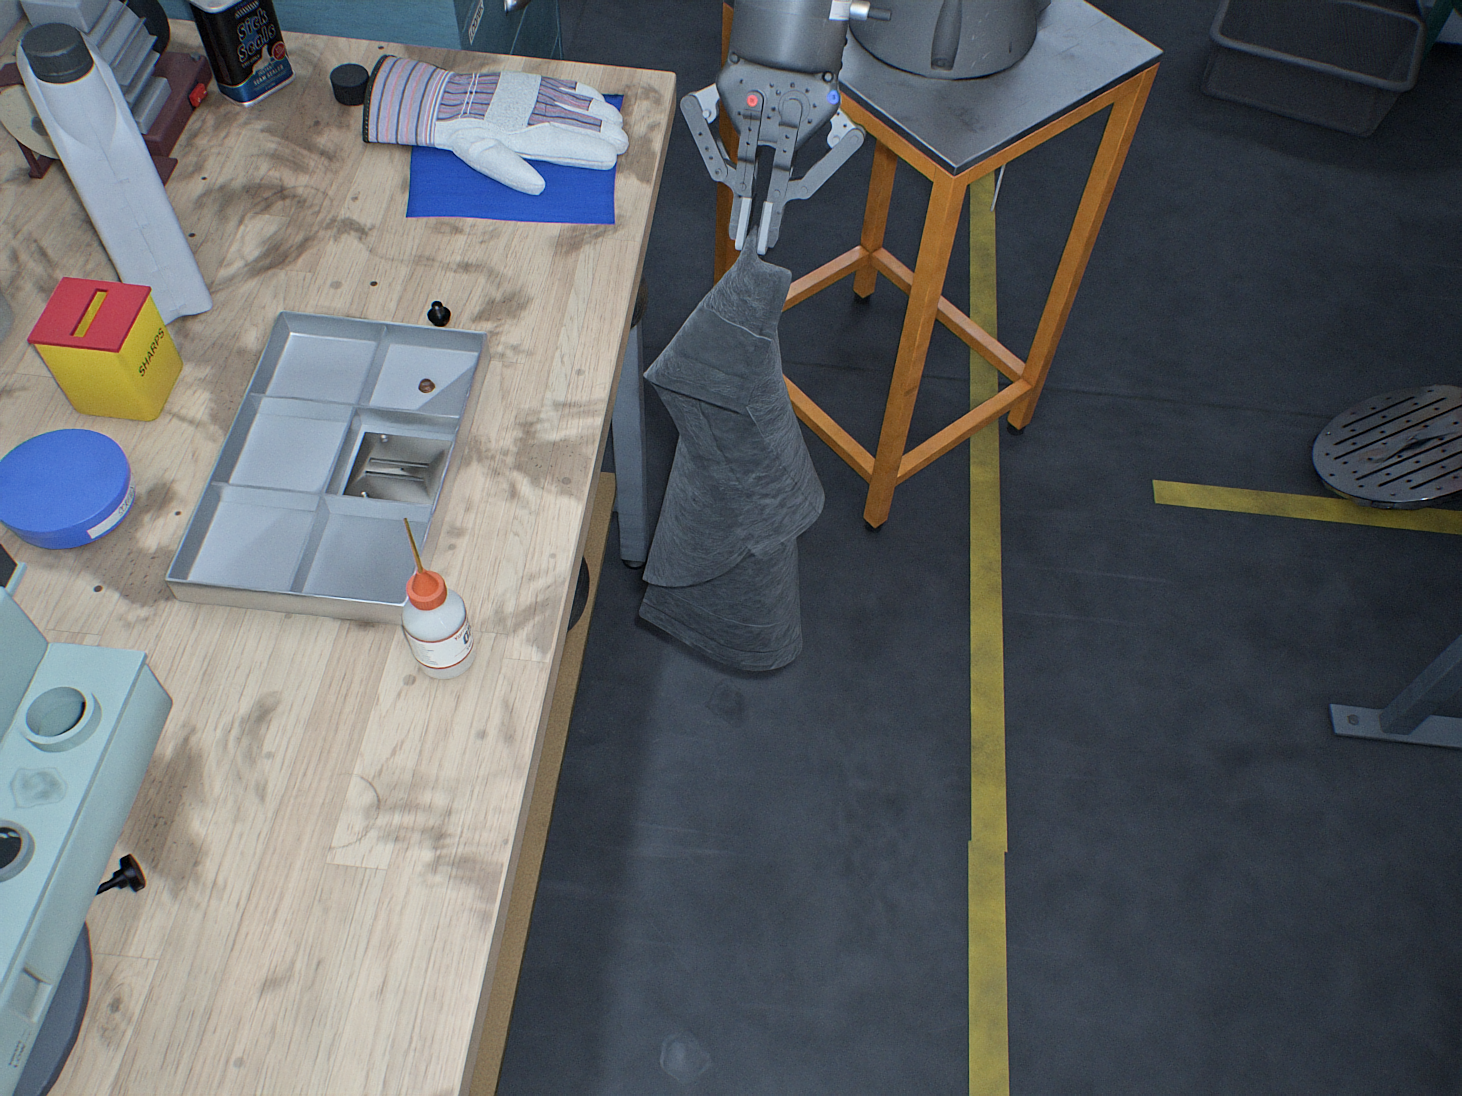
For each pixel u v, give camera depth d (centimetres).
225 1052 77.6
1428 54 289.0
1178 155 265.6
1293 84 280.8
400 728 90.3
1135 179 260.7
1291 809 182.7
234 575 96.5
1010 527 209.2
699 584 123.6
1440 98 279.9
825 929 169.9
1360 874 177.7
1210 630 199.4
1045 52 158.7
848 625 197.1
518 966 145.9
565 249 118.8
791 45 79.7
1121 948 170.2
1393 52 277.8
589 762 182.2
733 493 106.1
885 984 166.2
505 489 102.6
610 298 115.4
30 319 110.9
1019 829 179.2
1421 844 180.6
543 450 105.1
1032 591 202.1
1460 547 210.6
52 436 100.0
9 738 72.5
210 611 95.1
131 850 84.5
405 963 81.0
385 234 118.9
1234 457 219.7
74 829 70.4
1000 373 228.6
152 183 100.4
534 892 150.9
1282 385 229.7
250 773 87.9
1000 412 207.4
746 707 188.3
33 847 68.8
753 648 129.6
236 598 94.1
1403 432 213.2
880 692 190.6
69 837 69.9
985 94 153.4
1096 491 214.2
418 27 139.9
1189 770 185.5
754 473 104.5
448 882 84.1
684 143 261.4
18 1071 67.6
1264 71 283.1
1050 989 166.8
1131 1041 163.5
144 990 79.5
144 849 84.6
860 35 157.4
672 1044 160.9
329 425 105.1
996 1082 159.9
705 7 288.7
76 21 113.1
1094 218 179.9
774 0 78.7
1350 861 178.7
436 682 92.5
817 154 261.2
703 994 164.5
